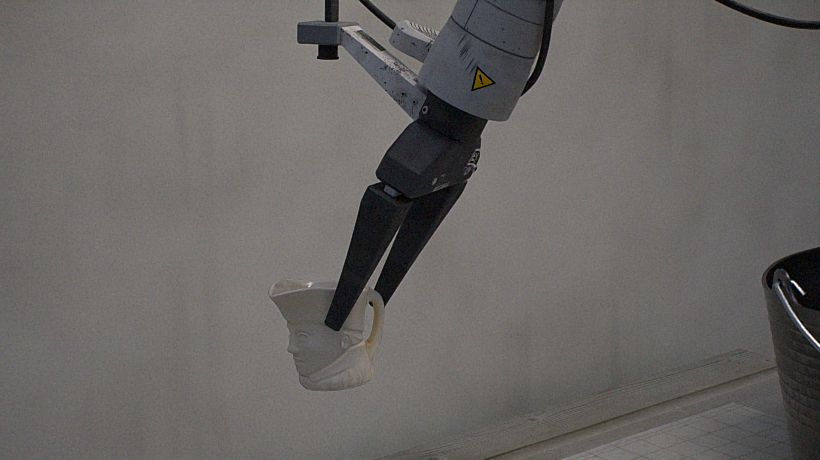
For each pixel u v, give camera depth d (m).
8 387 1.709
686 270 2.295
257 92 1.834
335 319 1.290
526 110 2.074
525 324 2.129
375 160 1.945
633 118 2.188
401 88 1.269
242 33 1.810
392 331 2.000
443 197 1.322
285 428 1.927
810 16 2.368
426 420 2.054
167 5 1.750
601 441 1.998
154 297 1.796
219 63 1.799
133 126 1.748
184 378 1.834
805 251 1.917
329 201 1.915
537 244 2.120
